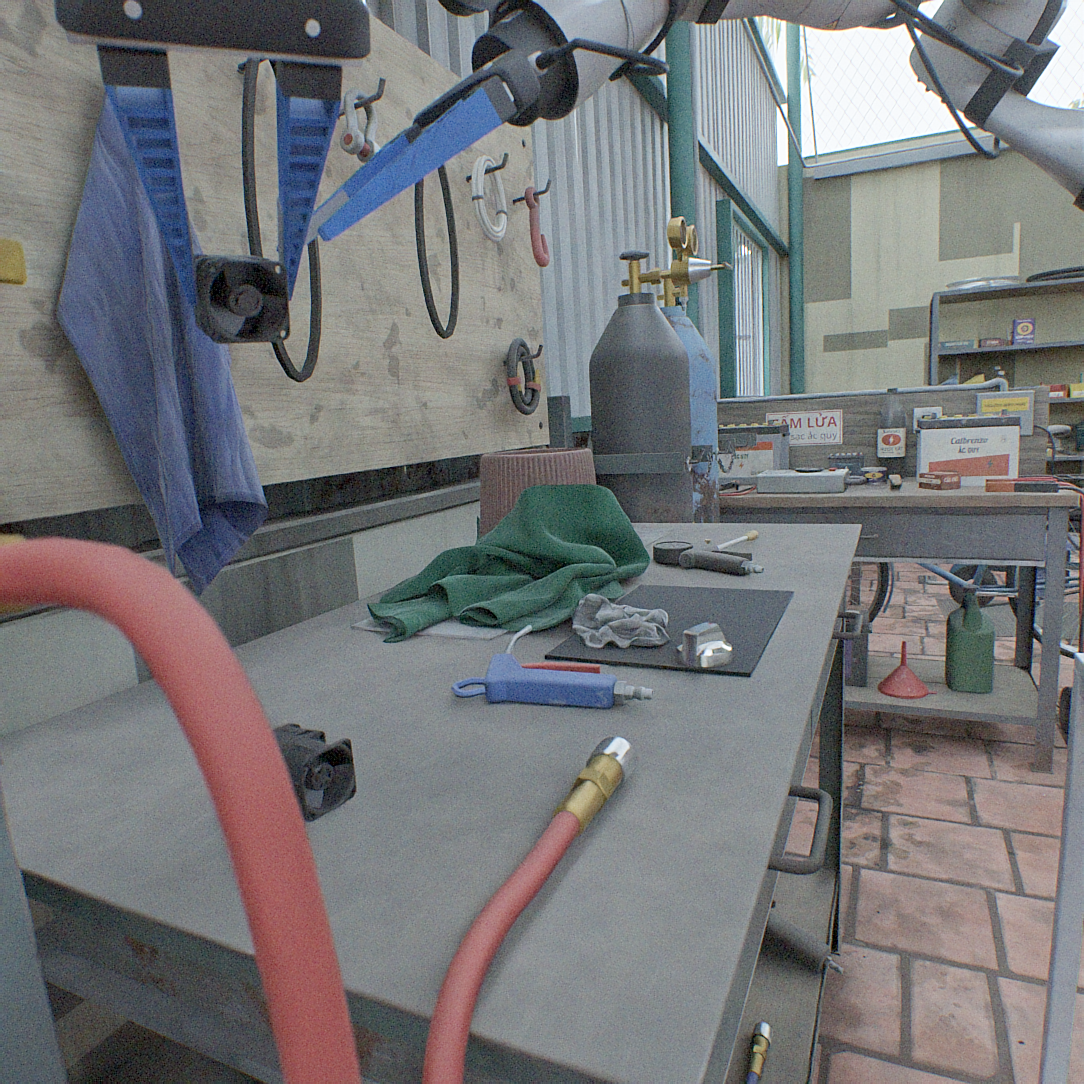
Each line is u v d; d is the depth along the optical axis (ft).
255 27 0.944
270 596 3.461
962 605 7.793
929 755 7.359
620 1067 0.859
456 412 4.043
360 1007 1.121
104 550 0.510
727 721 1.799
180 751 1.815
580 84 1.472
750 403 8.965
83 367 2.081
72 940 1.816
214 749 0.465
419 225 3.459
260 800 0.467
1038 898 5.174
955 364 18.245
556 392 6.917
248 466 2.366
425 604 2.851
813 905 4.493
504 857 1.296
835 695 4.640
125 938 1.708
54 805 1.573
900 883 5.447
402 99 3.543
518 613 2.704
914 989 4.447
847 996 4.435
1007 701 7.242
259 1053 1.534
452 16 5.255
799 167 18.628
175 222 1.132
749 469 8.471
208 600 3.145
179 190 1.092
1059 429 8.738
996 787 6.672
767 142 17.586
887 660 8.595
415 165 1.248
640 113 9.117
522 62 1.295
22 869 1.340
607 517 3.320
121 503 2.297
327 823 1.443
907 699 7.459
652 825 1.368
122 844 1.405
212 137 2.565
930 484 7.143
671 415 5.151
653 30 1.569
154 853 1.369
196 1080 3.112
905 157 17.663
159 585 0.490
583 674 1.978
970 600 7.551
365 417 3.353
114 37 0.900
